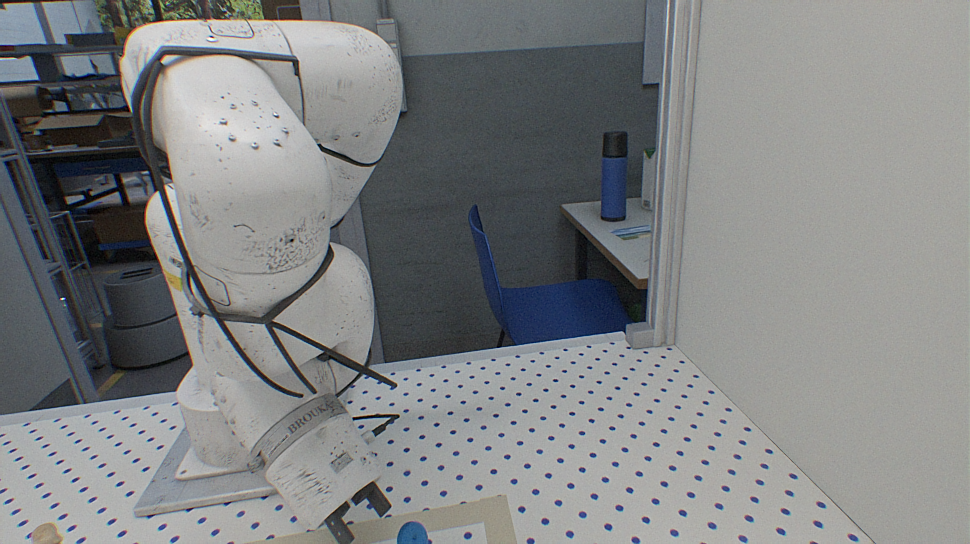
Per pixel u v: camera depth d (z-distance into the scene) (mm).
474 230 1360
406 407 609
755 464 491
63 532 464
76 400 1799
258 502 484
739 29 497
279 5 6981
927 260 338
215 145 243
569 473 495
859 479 414
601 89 1688
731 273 555
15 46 3607
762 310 510
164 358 2369
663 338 706
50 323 1717
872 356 388
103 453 563
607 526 436
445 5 1544
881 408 386
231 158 242
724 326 580
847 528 420
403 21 1545
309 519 374
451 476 500
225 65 272
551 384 635
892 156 354
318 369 427
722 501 453
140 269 2443
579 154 1756
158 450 562
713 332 604
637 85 1698
